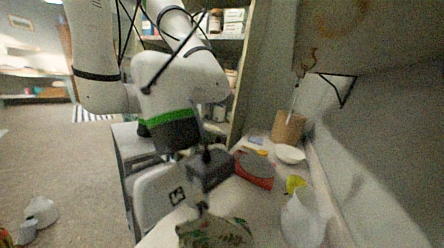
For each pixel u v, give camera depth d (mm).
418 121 226
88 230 944
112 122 2720
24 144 1699
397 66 297
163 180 202
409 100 255
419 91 241
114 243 897
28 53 2852
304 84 900
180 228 233
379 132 303
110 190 1264
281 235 323
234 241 261
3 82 2698
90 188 1254
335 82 720
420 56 223
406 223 197
